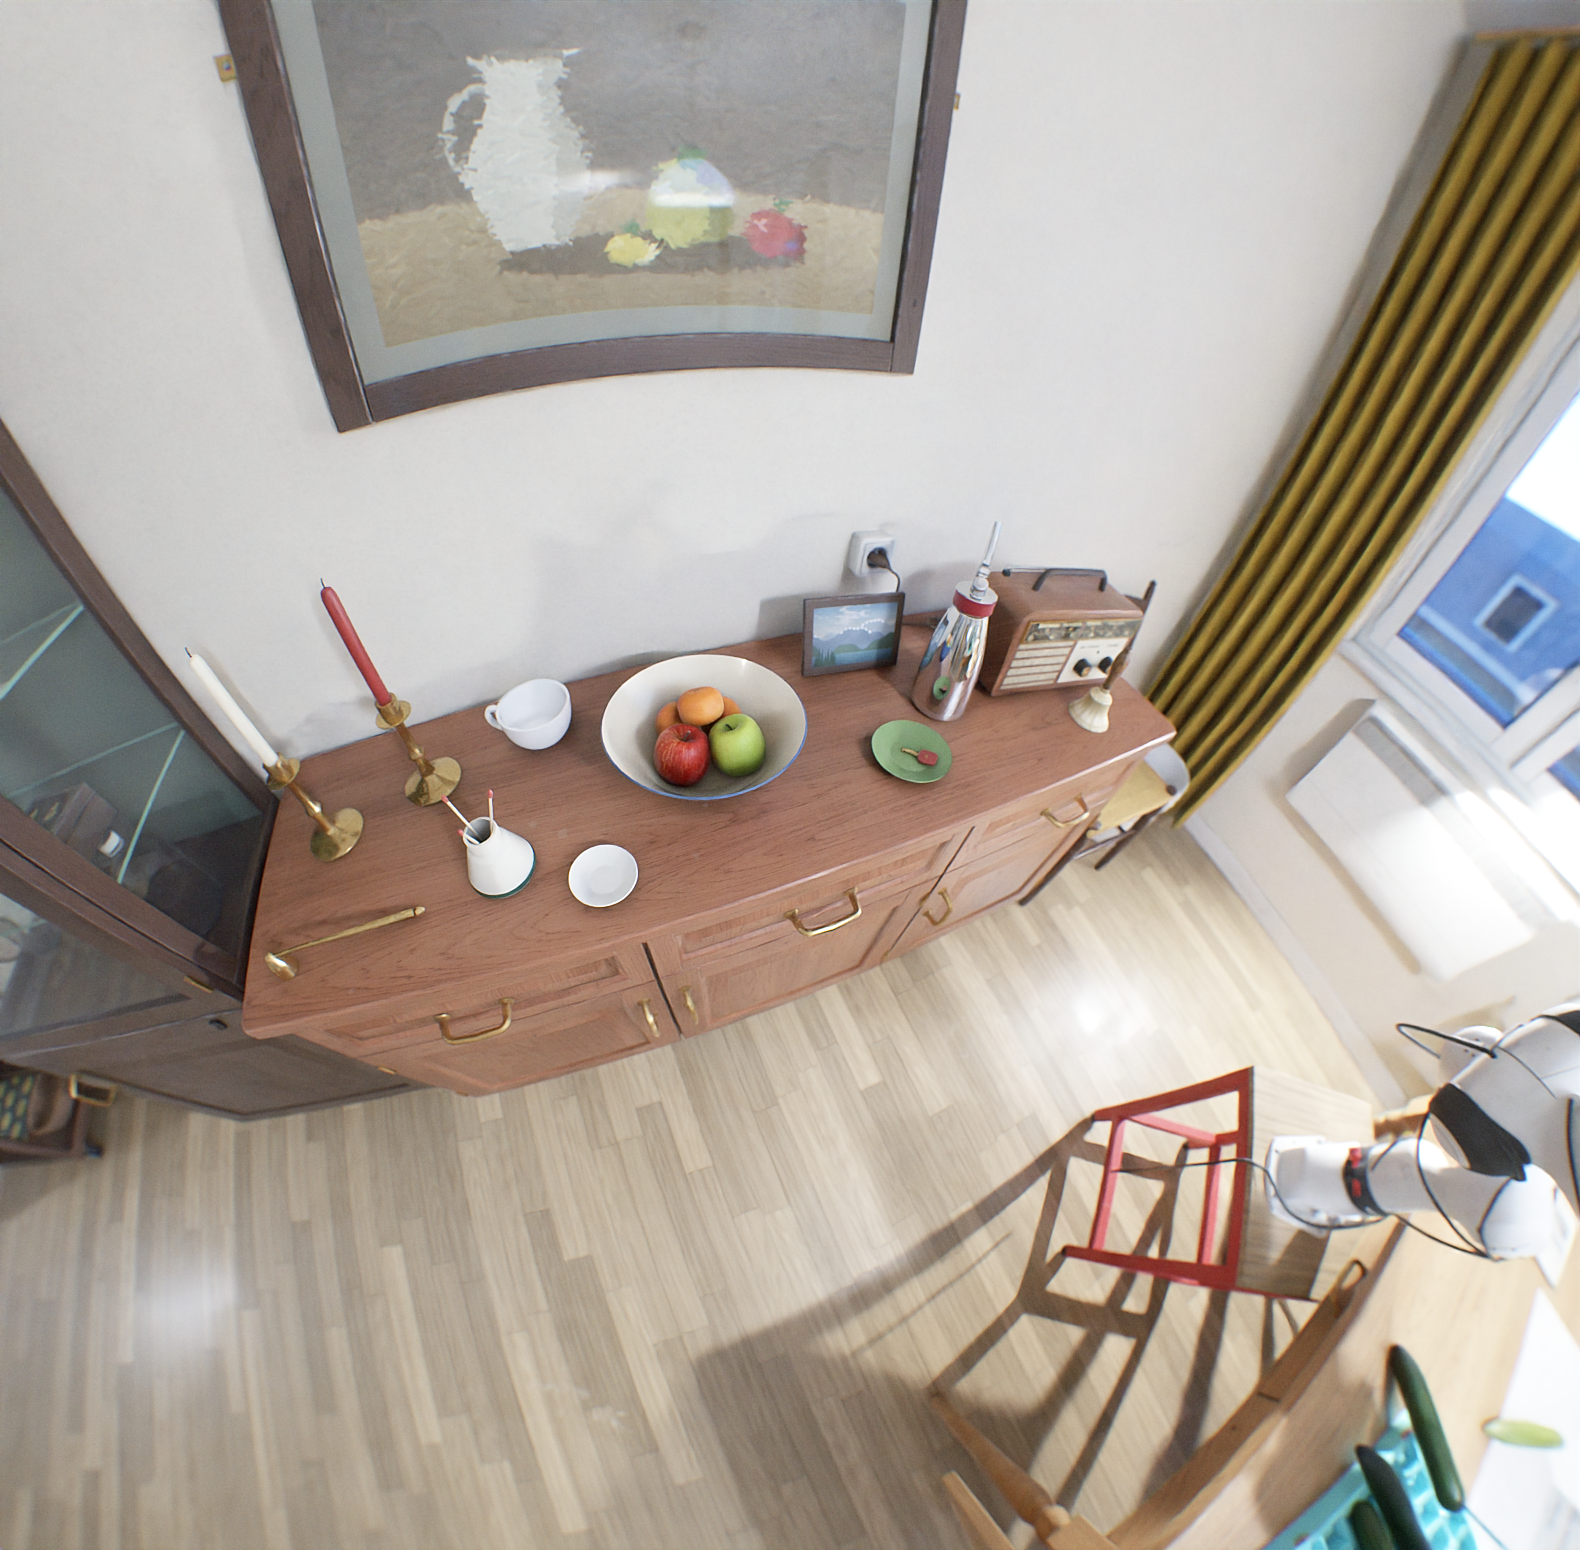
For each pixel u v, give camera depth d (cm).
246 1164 89.1
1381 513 74.4
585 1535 48.0
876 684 85.2
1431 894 81.6
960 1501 35.9
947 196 43.7
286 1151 94.3
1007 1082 119.3
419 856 61.0
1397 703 90.0
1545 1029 18.4
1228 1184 92.3
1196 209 46.1
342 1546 36.1
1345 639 101.4
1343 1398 21.9
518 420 52.6
